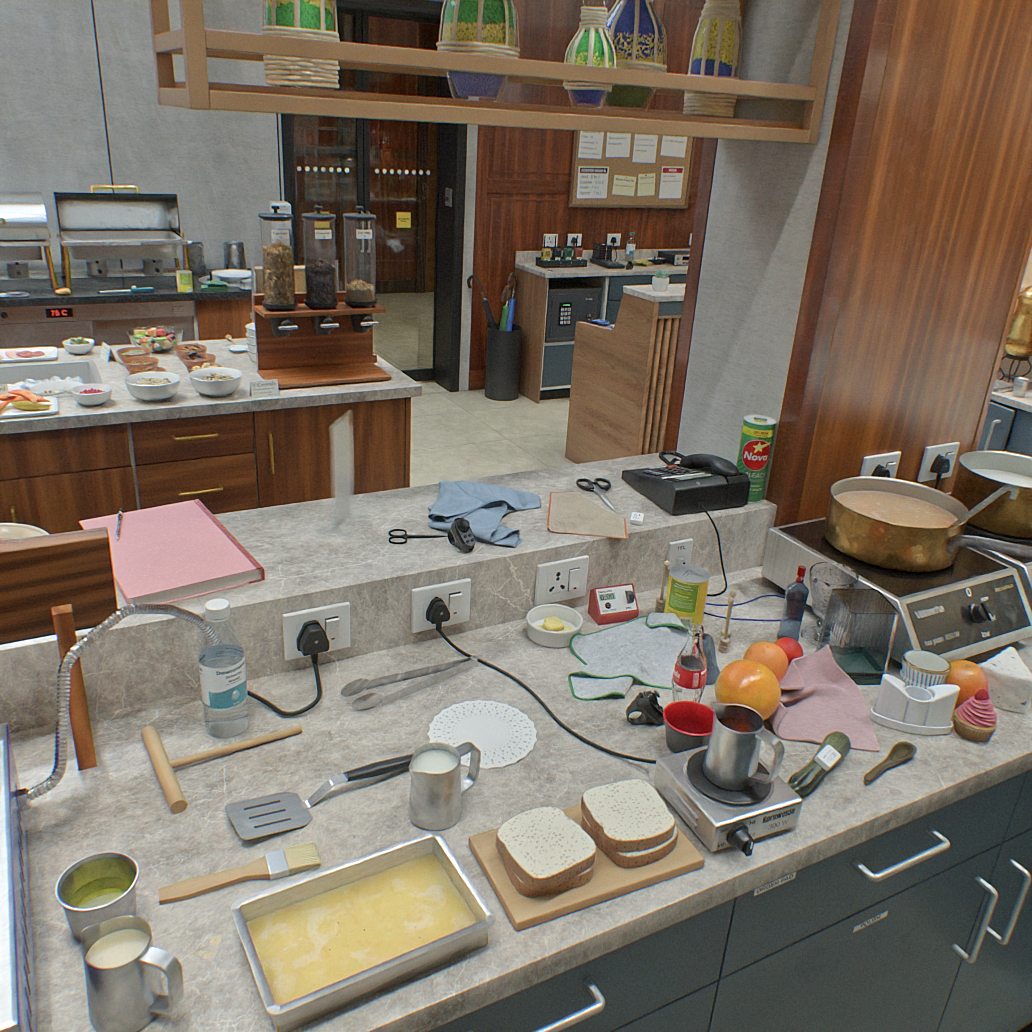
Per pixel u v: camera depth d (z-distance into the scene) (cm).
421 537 170.0
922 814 134.5
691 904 114.0
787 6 173.9
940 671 147.0
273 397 315.9
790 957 134.3
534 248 642.7
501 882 111.3
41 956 99.9
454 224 606.2
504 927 107.1
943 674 147.1
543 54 593.0
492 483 197.4
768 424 188.8
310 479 336.3
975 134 179.7
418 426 577.6
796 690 151.5
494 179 608.2
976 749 143.9
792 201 179.7
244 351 371.0
